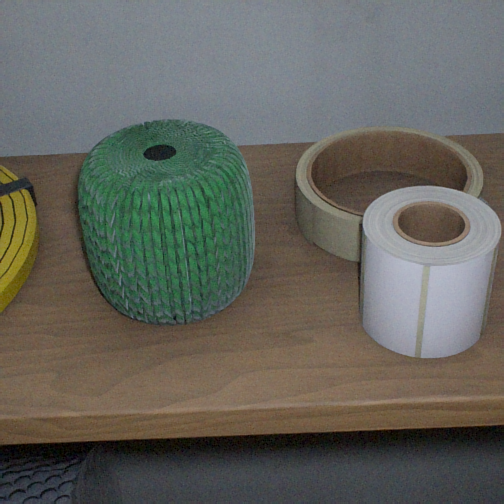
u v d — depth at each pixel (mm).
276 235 431
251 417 345
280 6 501
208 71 526
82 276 412
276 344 369
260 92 535
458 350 358
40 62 522
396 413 345
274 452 748
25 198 445
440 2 501
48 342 377
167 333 378
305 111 544
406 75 529
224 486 776
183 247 347
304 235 427
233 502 791
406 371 353
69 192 471
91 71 526
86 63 522
